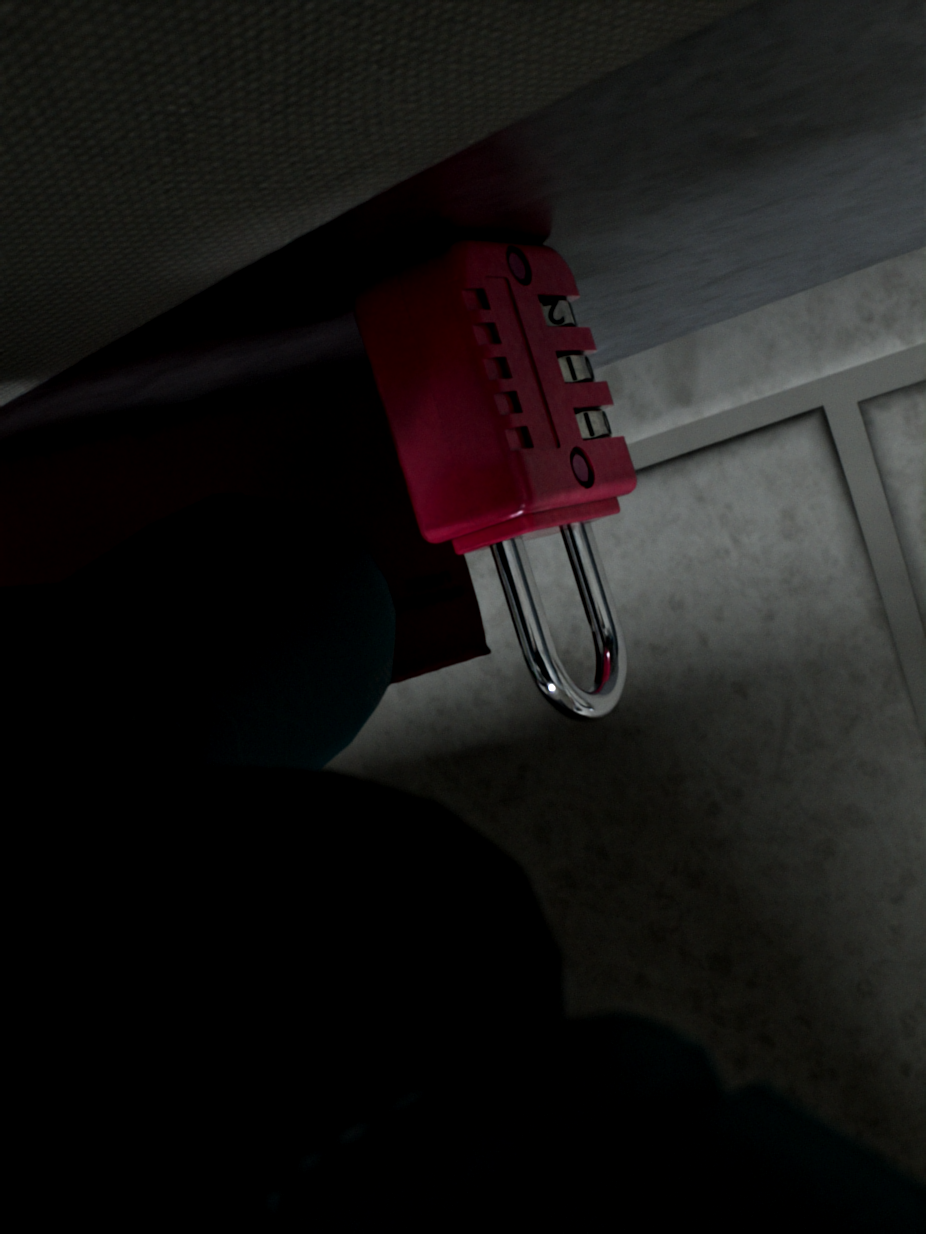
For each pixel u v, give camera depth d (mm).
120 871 67
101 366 208
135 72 109
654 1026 61
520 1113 54
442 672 405
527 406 197
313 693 161
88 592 156
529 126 158
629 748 379
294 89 122
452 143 151
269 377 251
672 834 376
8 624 152
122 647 147
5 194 126
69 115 113
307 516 169
